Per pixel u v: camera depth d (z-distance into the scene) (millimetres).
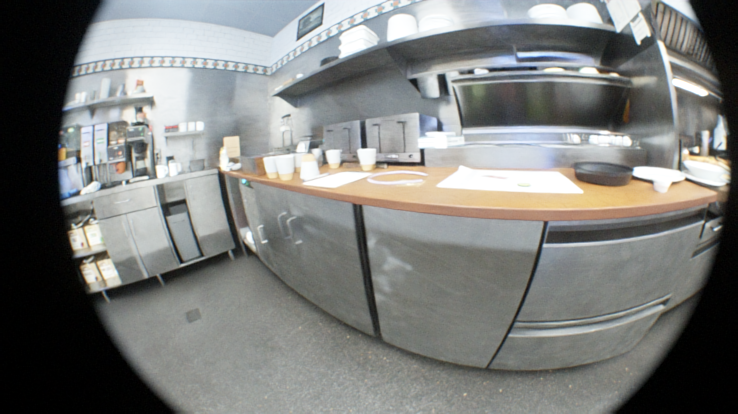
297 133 1931
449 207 354
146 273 413
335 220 559
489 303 356
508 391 286
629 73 373
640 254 149
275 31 1983
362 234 550
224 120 1705
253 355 453
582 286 238
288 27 1916
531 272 330
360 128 1054
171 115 1080
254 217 968
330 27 1555
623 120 509
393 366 550
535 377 297
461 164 786
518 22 627
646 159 339
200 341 349
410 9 1166
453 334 411
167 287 563
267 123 2258
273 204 765
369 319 572
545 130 856
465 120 1019
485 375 417
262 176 810
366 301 559
